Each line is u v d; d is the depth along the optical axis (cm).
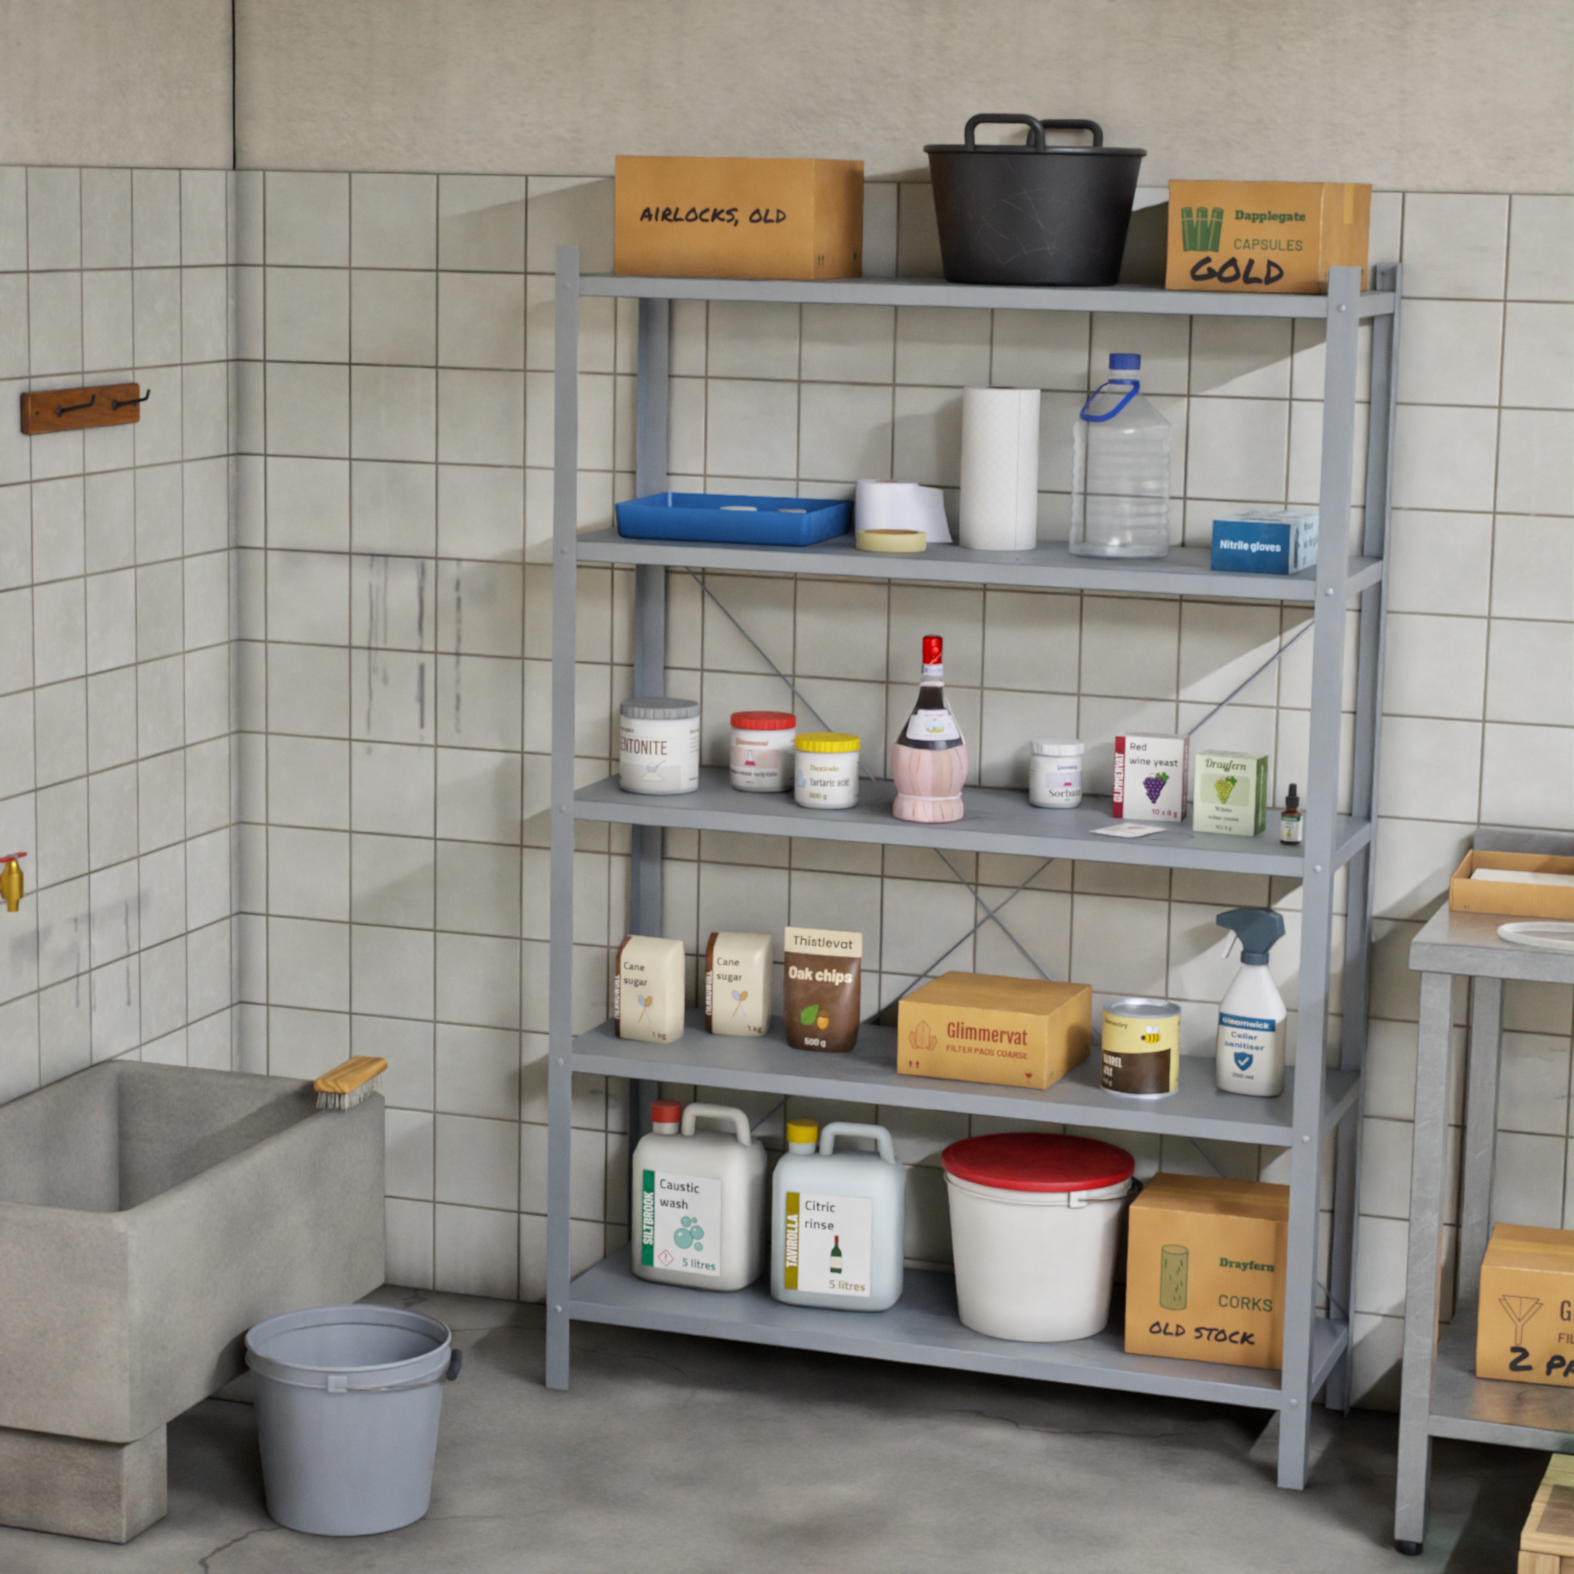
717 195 514.3
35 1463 481.1
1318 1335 531.4
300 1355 500.9
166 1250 474.8
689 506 547.3
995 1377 553.0
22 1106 523.8
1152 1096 515.0
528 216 557.5
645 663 560.6
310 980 589.5
